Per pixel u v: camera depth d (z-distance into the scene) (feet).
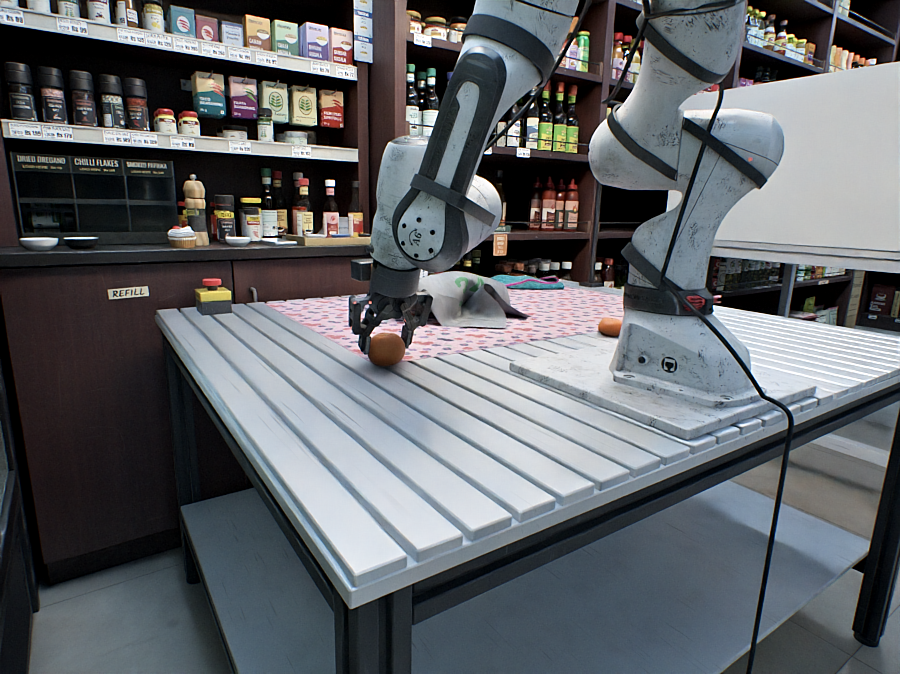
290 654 3.123
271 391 2.568
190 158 5.727
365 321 2.898
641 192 9.958
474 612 3.479
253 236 5.249
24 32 4.421
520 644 3.233
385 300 2.805
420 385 2.722
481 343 3.546
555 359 3.039
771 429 2.420
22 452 4.809
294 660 3.083
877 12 11.908
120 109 4.696
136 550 5.096
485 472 1.835
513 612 3.487
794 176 6.451
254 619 3.378
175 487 4.966
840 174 6.064
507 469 1.859
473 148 1.986
